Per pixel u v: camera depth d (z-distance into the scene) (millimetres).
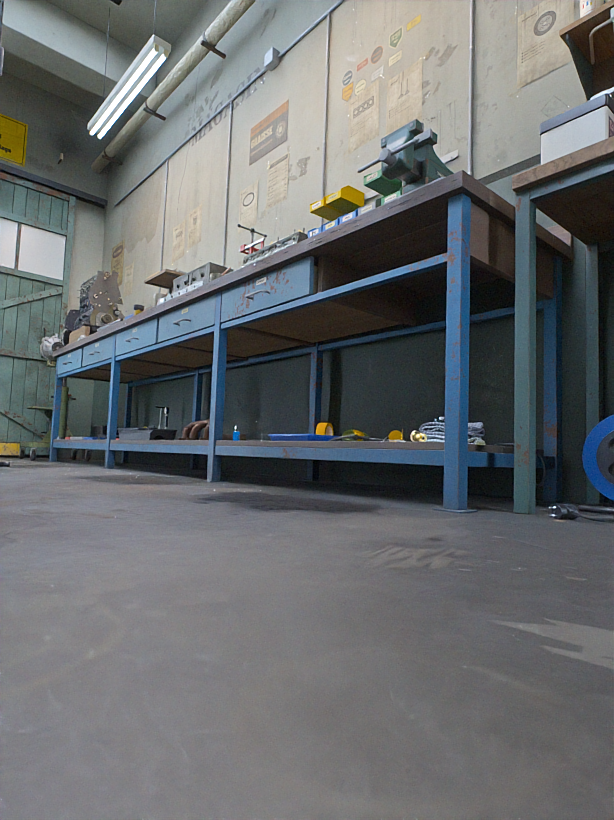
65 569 544
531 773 217
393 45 2497
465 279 1344
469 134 2111
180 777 206
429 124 2295
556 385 1693
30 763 211
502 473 1909
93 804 188
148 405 4312
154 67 3405
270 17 3353
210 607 431
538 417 1824
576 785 210
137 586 488
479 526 1026
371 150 2558
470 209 1372
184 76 4010
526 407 1318
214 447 2194
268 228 3183
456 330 1329
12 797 191
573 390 1741
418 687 294
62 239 5151
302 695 280
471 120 2114
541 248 1674
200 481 2183
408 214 1482
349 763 219
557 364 1701
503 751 233
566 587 546
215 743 231
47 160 5154
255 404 3141
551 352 1713
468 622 416
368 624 402
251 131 3415
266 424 3040
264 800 194
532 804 197
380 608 446
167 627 379
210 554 651
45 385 4993
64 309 5110
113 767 211
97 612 407
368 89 2604
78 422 5266
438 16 2304
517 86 1983
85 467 3199
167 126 4463
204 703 267
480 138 2092
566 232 1776
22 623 376
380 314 2005
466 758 226
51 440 4033
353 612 431
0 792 193
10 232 4846
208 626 384
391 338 2365
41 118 5130
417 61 2372
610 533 993
